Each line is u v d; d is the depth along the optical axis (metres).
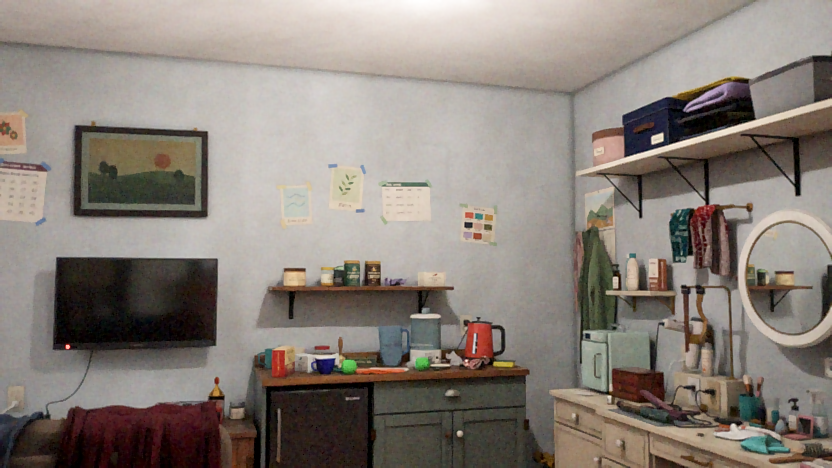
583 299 3.831
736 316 2.963
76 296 3.316
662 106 3.009
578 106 4.242
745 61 2.947
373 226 3.885
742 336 2.928
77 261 3.327
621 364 3.397
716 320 3.077
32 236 3.383
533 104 4.231
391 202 3.924
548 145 4.241
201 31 3.257
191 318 3.460
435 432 3.430
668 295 3.324
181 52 3.556
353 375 3.300
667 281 3.403
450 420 3.448
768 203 2.811
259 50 3.524
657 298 3.328
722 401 2.841
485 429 3.507
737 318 2.958
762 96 2.493
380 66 3.785
